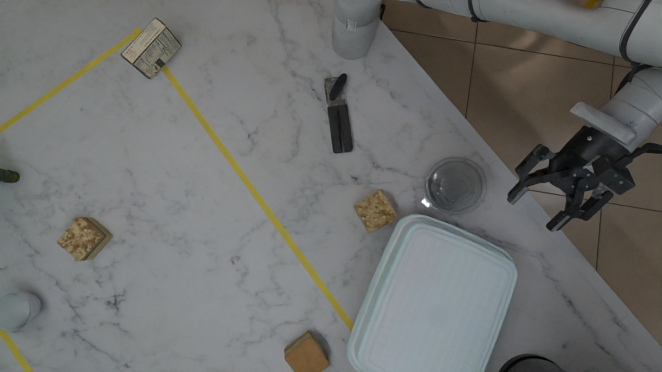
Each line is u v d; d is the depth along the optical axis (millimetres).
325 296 813
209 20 882
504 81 1608
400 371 689
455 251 714
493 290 706
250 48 875
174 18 883
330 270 820
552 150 1576
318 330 806
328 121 856
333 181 841
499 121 1589
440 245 715
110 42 876
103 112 857
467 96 1600
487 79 1609
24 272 817
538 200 1552
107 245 824
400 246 720
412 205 836
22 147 848
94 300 811
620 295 1511
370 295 751
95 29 879
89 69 868
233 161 845
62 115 856
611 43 319
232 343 802
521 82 1608
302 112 858
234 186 839
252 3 887
